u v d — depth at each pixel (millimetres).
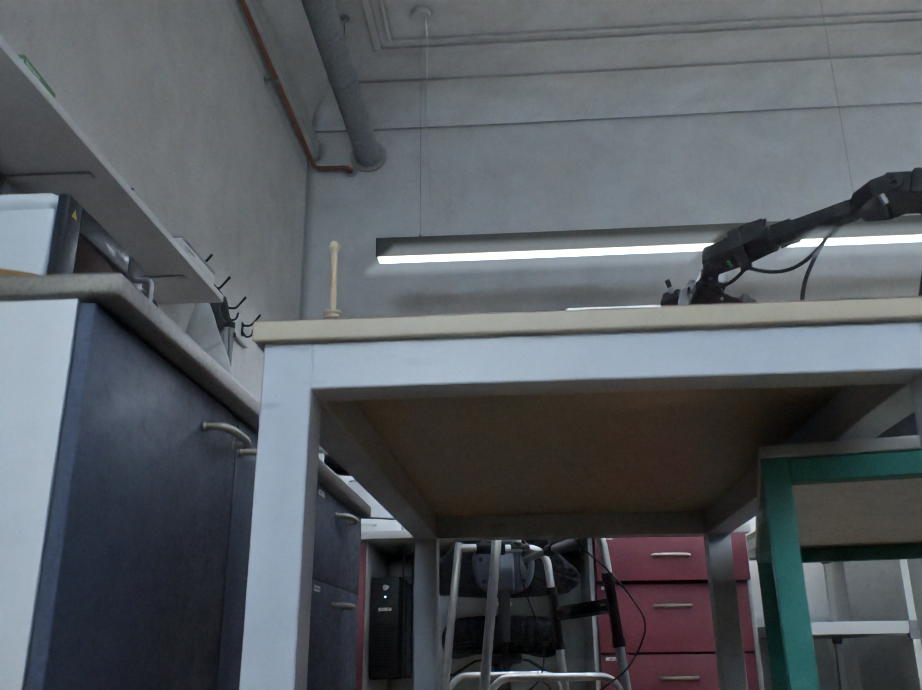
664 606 3284
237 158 3585
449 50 4473
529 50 4505
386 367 910
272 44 3949
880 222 3706
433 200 4683
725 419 1250
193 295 2590
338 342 922
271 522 864
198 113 3166
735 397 1144
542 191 4663
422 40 4400
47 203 1354
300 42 4379
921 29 4414
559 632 2812
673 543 3332
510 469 1563
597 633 3318
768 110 4741
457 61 4577
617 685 2316
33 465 908
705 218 4557
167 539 1138
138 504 1056
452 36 4393
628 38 4413
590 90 4765
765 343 892
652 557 3319
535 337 910
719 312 896
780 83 4724
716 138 4706
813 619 3894
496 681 2253
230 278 3165
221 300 2630
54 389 934
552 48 4494
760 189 4593
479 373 901
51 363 944
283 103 4320
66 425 923
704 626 3287
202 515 1261
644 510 2011
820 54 4583
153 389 1108
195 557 1231
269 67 3930
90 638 932
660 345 899
